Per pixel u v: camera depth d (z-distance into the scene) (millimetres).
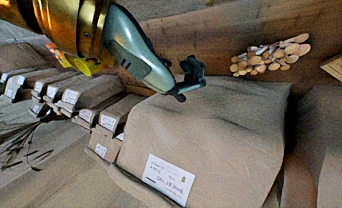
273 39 261
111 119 575
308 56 255
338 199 154
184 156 244
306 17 225
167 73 121
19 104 1860
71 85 731
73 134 1142
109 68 643
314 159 177
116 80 646
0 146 1162
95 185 739
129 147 316
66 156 948
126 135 332
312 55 252
